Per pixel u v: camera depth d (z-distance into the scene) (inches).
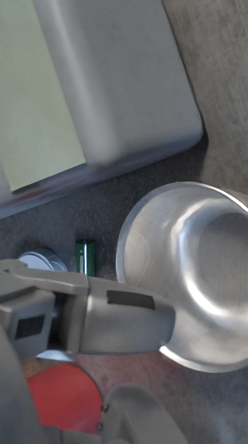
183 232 16.90
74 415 19.07
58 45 13.82
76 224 19.19
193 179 16.87
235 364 15.13
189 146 15.77
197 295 17.03
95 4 14.27
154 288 16.78
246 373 17.11
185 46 16.28
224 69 15.85
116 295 10.28
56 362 20.66
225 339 16.23
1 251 21.03
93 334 10.21
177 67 15.68
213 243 16.72
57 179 14.63
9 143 14.98
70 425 18.93
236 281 16.57
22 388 7.46
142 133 14.38
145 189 17.70
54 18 13.77
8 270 10.31
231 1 15.44
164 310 10.48
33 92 14.33
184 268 17.10
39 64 14.10
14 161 15.00
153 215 16.19
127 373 19.22
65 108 13.95
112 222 18.49
